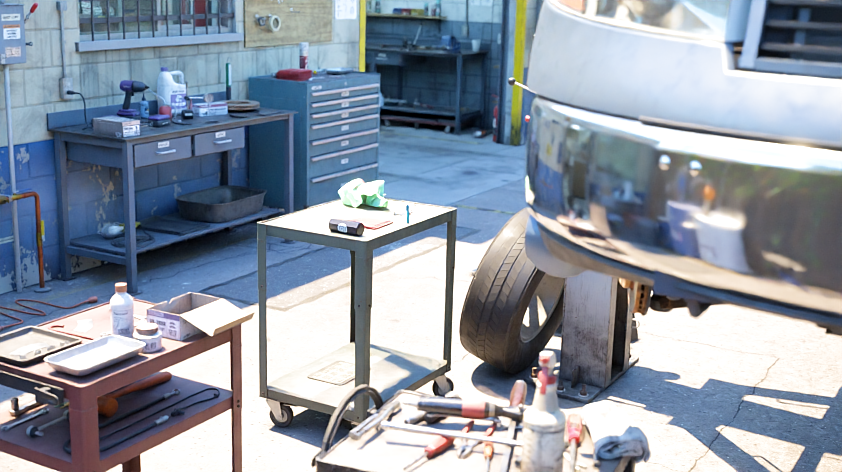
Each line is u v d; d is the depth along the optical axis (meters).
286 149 7.268
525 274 4.718
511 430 2.558
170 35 7.039
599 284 4.834
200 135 6.498
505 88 11.669
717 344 5.602
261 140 7.690
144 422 3.023
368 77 8.049
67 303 5.987
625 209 2.004
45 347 2.963
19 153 6.090
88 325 3.156
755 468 4.202
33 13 6.038
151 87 6.901
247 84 7.714
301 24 8.129
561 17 2.275
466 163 10.613
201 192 7.305
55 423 2.973
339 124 7.811
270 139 7.648
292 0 7.995
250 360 5.202
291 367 5.126
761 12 1.878
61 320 3.196
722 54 1.894
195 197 7.249
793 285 1.784
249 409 4.631
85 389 2.698
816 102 1.760
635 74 2.018
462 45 12.860
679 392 4.945
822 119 1.746
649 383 5.044
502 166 10.502
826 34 1.933
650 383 5.045
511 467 2.420
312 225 4.267
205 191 7.341
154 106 6.920
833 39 1.900
